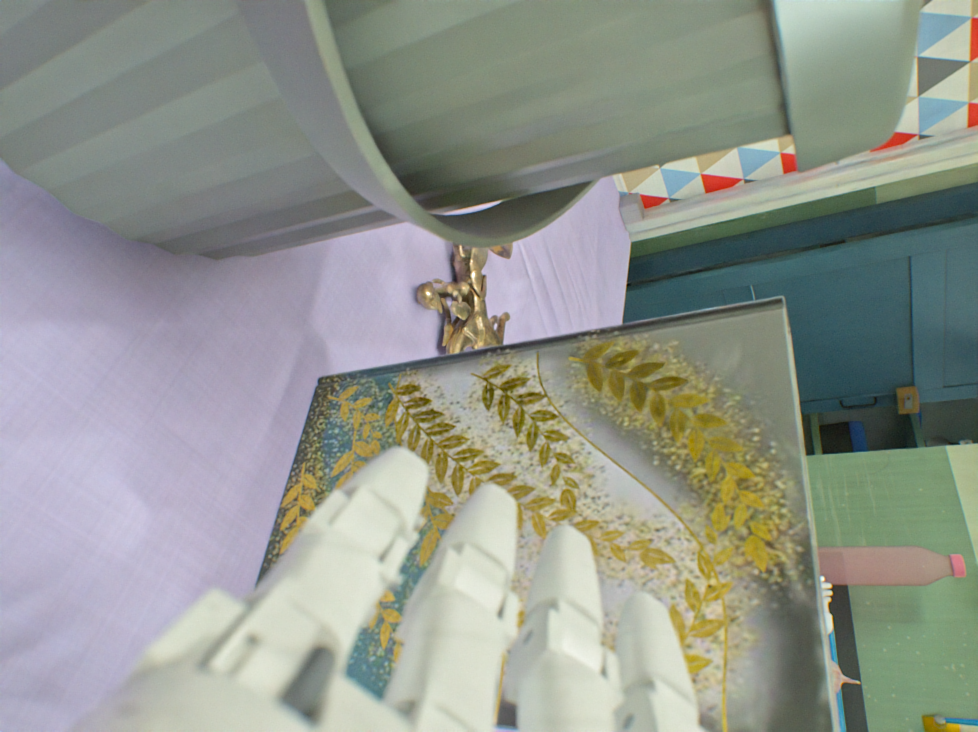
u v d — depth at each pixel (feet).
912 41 0.380
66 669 0.678
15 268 0.688
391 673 0.737
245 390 0.935
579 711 0.293
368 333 1.206
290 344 1.026
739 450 0.683
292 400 1.013
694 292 8.319
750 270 7.882
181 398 0.841
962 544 4.586
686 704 0.373
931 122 2.487
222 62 0.487
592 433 0.775
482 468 0.823
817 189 2.700
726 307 0.781
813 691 0.548
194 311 0.877
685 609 0.628
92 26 0.489
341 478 0.928
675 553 0.659
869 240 7.322
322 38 0.383
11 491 0.656
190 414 0.850
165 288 0.843
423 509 0.833
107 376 0.759
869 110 0.439
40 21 0.504
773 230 7.622
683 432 0.722
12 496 0.656
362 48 0.458
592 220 2.573
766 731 0.549
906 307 7.866
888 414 10.030
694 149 0.574
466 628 0.293
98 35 0.493
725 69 0.441
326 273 1.125
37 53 0.522
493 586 0.346
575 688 0.308
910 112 2.476
